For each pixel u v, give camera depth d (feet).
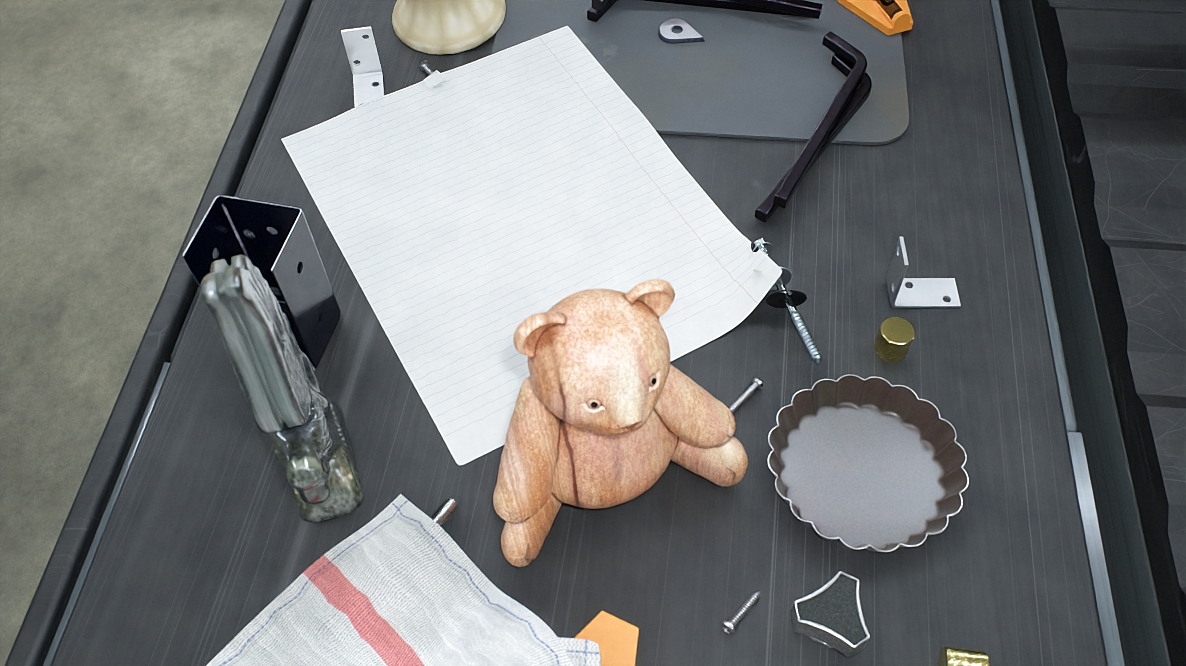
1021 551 1.686
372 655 1.591
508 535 1.601
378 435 1.841
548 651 1.474
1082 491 1.772
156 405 1.888
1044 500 1.736
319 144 2.253
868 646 1.605
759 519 1.730
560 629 1.633
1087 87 2.325
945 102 2.277
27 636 1.650
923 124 2.241
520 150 2.224
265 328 1.381
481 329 1.963
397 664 1.583
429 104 2.311
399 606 1.623
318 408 1.617
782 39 2.396
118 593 1.687
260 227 1.818
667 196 2.141
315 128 2.281
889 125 2.229
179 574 1.702
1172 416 1.820
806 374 1.889
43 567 4.860
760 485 1.766
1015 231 2.066
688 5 2.473
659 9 2.468
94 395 5.394
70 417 5.322
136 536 1.743
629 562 1.693
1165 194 2.121
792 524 1.724
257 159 2.235
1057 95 2.389
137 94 6.689
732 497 1.754
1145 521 1.804
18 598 4.777
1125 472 1.896
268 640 1.621
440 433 1.840
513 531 1.596
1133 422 1.878
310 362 1.779
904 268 1.868
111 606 1.674
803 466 1.781
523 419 1.525
